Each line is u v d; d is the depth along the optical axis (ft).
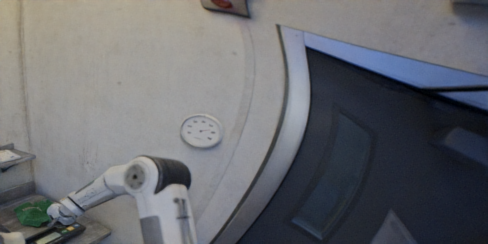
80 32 1.628
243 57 0.841
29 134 3.696
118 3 0.904
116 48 1.611
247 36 0.515
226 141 1.670
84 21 1.429
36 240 3.343
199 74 1.335
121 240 3.779
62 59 2.149
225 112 1.470
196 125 1.751
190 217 1.153
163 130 2.078
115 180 1.484
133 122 2.260
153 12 0.860
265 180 1.527
